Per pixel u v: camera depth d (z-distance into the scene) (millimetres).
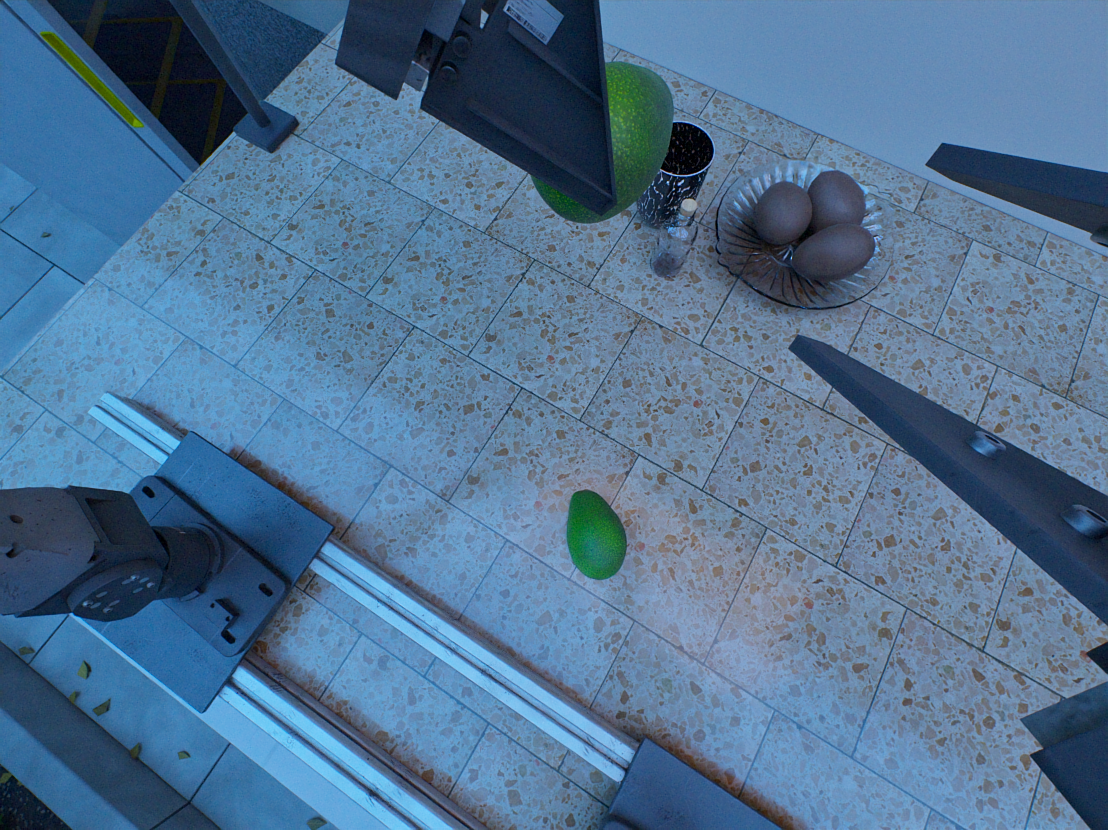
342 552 433
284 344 524
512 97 148
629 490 475
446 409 501
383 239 560
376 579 426
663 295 535
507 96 147
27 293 1529
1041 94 454
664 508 470
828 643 435
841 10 480
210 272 550
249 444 493
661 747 383
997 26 431
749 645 435
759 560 455
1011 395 497
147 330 531
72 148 1106
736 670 429
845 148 588
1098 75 423
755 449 485
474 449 489
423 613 418
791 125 598
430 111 150
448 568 457
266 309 536
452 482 480
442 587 452
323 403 505
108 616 325
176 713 1192
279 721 399
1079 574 68
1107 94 430
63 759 1062
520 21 128
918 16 453
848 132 574
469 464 484
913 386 501
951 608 441
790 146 589
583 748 388
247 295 541
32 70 927
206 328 531
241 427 498
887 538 459
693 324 524
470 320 529
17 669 1201
